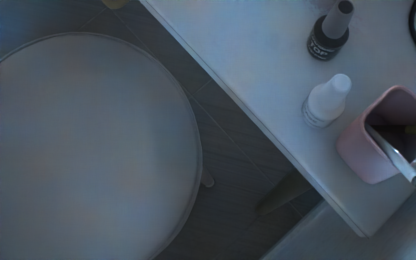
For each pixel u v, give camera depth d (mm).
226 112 1265
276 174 1234
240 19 497
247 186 1226
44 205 680
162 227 685
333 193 463
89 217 677
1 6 1315
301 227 1129
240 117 1263
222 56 489
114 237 674
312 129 475
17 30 1300
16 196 681
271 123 476
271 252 1120
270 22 497
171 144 704
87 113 710
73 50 732
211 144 1247
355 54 492
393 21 501
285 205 1219
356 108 481
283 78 485
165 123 710
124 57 733
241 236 1201
